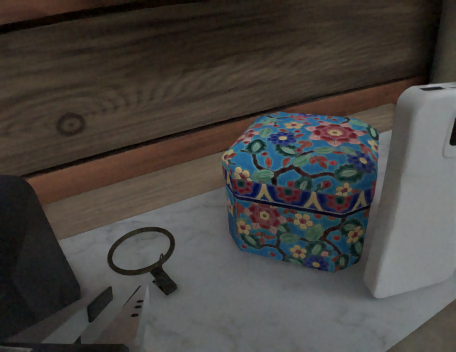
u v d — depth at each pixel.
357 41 0.445
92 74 0.318
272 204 0.223
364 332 0.185
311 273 0.231
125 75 0.332
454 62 0.451
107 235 0.291
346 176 0.194
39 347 0.084
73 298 0.209
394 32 0.469
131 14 0.309
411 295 0.203
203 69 0.367
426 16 0.486
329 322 0.194
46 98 0.308
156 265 0.242
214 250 0.263
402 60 0.502
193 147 0.404
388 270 0.188
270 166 0.214
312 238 0.221
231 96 0.397
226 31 0.359
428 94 0.135
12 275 0.130
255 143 0.237
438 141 0.146
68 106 0.320
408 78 0.532
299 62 0.418
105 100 0.334
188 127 0.390
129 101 0.346
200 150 0.410
